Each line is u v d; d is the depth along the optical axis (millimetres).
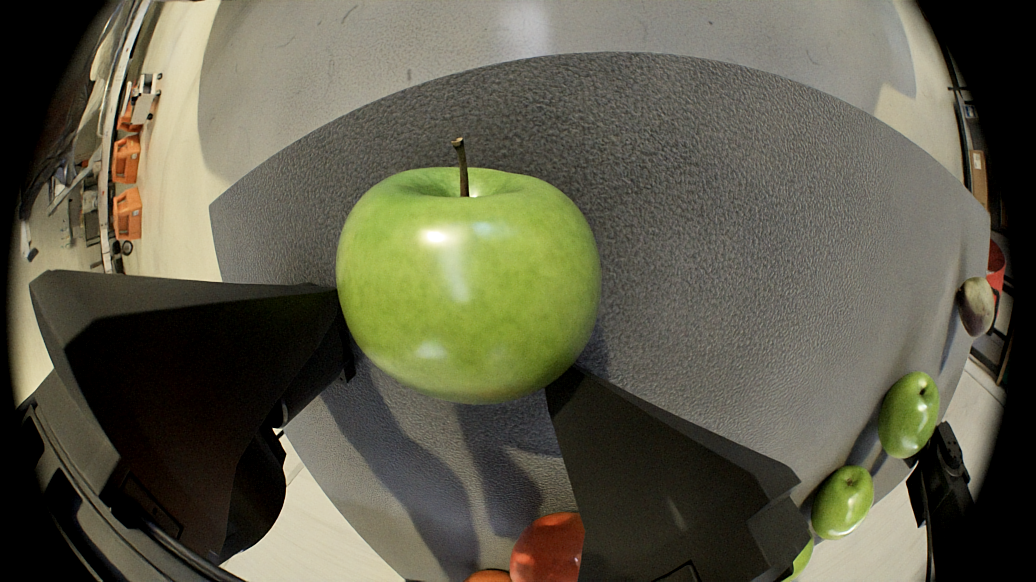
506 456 161
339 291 65
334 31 678
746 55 512
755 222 96
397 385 155
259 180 127
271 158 121
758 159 87
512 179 79
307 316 62
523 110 100
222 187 988
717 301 112
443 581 283
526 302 54
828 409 116
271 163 123
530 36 646
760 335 112
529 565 124
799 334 107
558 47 648
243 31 651
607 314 122
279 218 133
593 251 66
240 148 899
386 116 107
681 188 100
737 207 97
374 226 56
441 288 52
